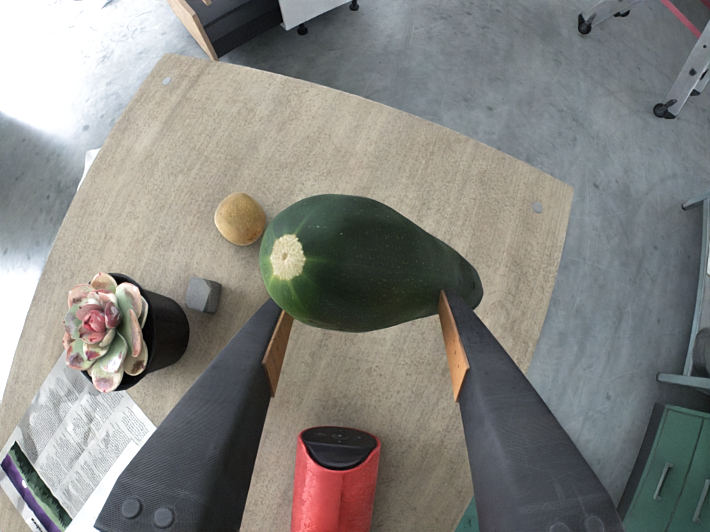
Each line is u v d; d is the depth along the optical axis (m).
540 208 0.335
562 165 1.151
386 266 0.096
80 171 1.180
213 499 0.057
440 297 0.134
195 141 0.357
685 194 1.131
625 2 1.019
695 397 0.966
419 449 0.295
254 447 0.084
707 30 0.805
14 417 0.296
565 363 1.017
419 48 1.255
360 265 0.091
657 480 0.789
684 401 0.966
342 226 0.090
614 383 0.996
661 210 1.117
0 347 1.040
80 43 1.342
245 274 0.327
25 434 0.292
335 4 1.173
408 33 1.273
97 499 0.279
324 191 0.342
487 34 1.277
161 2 1.369
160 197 0.345
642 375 0.996
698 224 1.104
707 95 1.247
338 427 0.295
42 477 0.282
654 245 1.089
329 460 0.234
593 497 0.050
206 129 0.359
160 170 0.351
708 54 0.852
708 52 0.848
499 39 1.272
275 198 0.341
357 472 0.229
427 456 0.293
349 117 0.358
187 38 1.299
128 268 0.330
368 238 0.093
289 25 1.148
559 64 1.250
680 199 1.126
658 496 0.755
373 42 1.262
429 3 1.315
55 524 0.271
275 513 0.283
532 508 0.051
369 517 0.237
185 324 0.309
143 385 0.307
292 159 0.349
